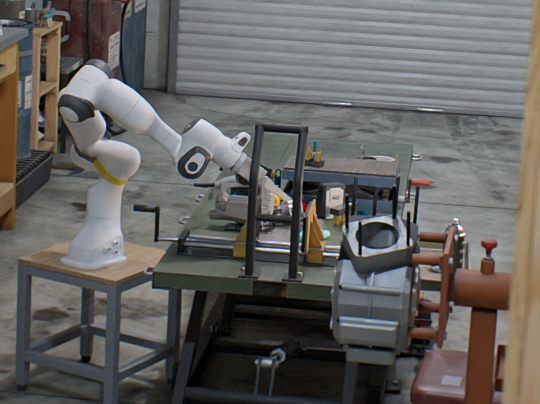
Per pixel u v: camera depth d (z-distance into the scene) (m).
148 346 5.386
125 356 5.603
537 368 1.192
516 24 10.363
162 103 10.294
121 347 5.692
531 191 1.176
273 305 5.797
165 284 4.754
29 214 7.419
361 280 3.586
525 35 10.367
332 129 9.751
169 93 10.642
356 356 3.668
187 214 7.573
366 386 5.435
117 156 5.103
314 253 4.889
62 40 8.877
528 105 1.169
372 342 3.551
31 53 7.799
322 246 4.918
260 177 4.979
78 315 6.017
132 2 10.018
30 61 7.802
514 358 1.196
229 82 10.603
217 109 10.191
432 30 10.425
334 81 10.533
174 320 5.320
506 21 10.368
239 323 6.026
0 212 6.919
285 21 10.516
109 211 5.170
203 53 10.592
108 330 5.018
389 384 5.432
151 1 10.661
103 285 5.012
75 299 6.206
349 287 3.570
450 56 10.427
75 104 4.864
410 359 5.727
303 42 10.519
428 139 9.602
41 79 9.710
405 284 3.575
